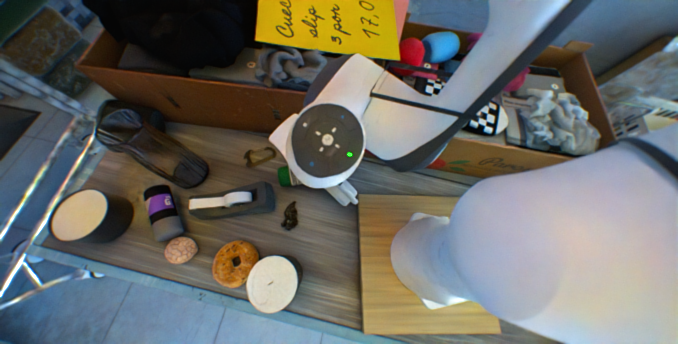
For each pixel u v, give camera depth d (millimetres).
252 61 457
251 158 537
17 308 919
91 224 405
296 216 490
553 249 108
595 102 485
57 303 934
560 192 119
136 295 962
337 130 197
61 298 942
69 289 956
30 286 951
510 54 153
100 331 907
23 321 904
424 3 1372
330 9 459
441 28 537
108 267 429
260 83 441
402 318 415
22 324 900
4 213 1055
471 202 154
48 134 1223
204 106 479
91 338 897
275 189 511
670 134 109
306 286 439
